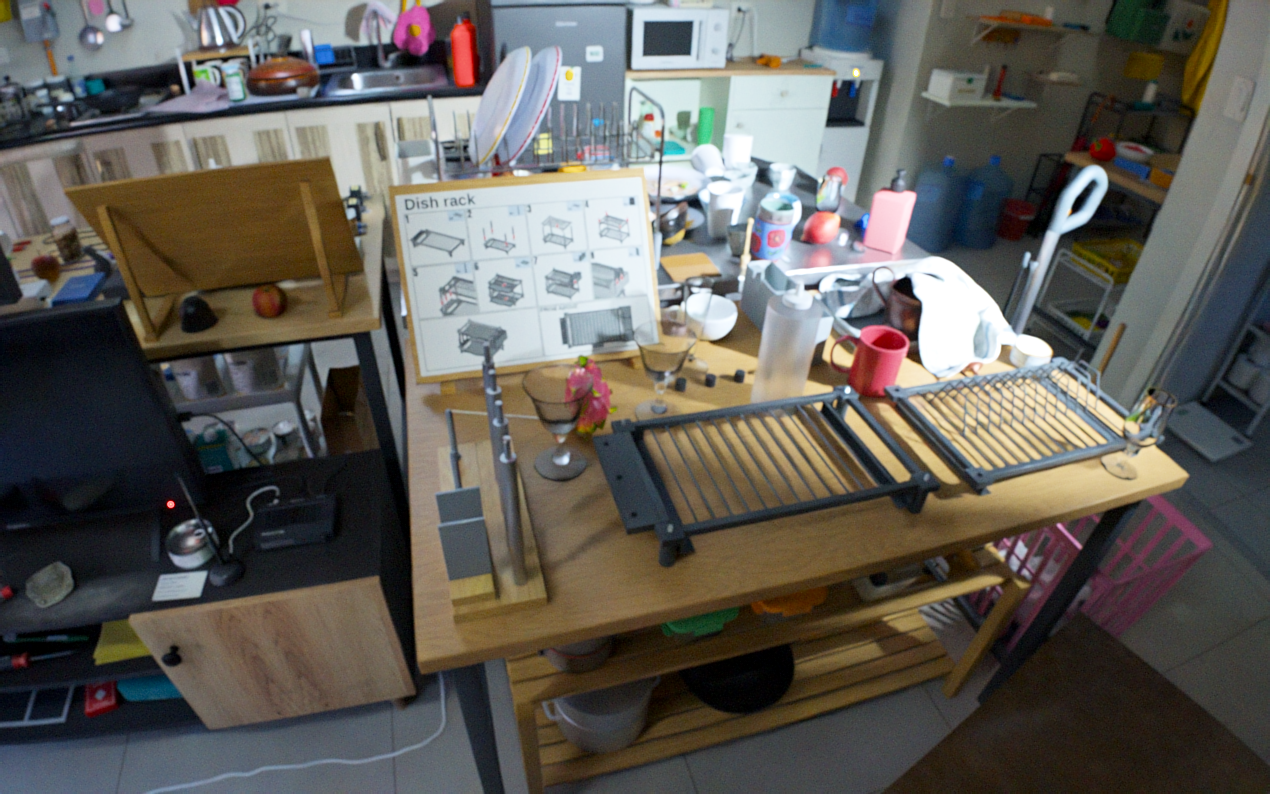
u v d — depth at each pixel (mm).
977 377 1115
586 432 1011
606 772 1283
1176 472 984
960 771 920
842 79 3219
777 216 1372
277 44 2796
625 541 867
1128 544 1442
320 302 1286
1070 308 2796
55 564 1097
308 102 2462
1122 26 3079
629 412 1088
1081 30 2975
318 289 1330
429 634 750
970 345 1237
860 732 1412
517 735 1402
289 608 1103
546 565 833
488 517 872
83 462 1073
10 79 2523
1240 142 1588
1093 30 3205
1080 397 1086
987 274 3289
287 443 2015
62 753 1286
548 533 875
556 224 1135
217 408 1640
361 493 1286
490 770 978
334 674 1240
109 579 1092
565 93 2687
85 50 2569
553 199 1129
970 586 1236
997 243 3623
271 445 2021
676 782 1327
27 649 1157
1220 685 1449
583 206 1143
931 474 897
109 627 1205
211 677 1160
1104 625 1508
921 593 1224
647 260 1179
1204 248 1763
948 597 1221
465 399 1108
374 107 2527
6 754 1258
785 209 1424
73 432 1036
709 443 951
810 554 854
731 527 827
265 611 1093
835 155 3460
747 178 1756
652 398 1120
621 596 798
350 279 1367
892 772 1337
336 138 2573
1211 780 866
